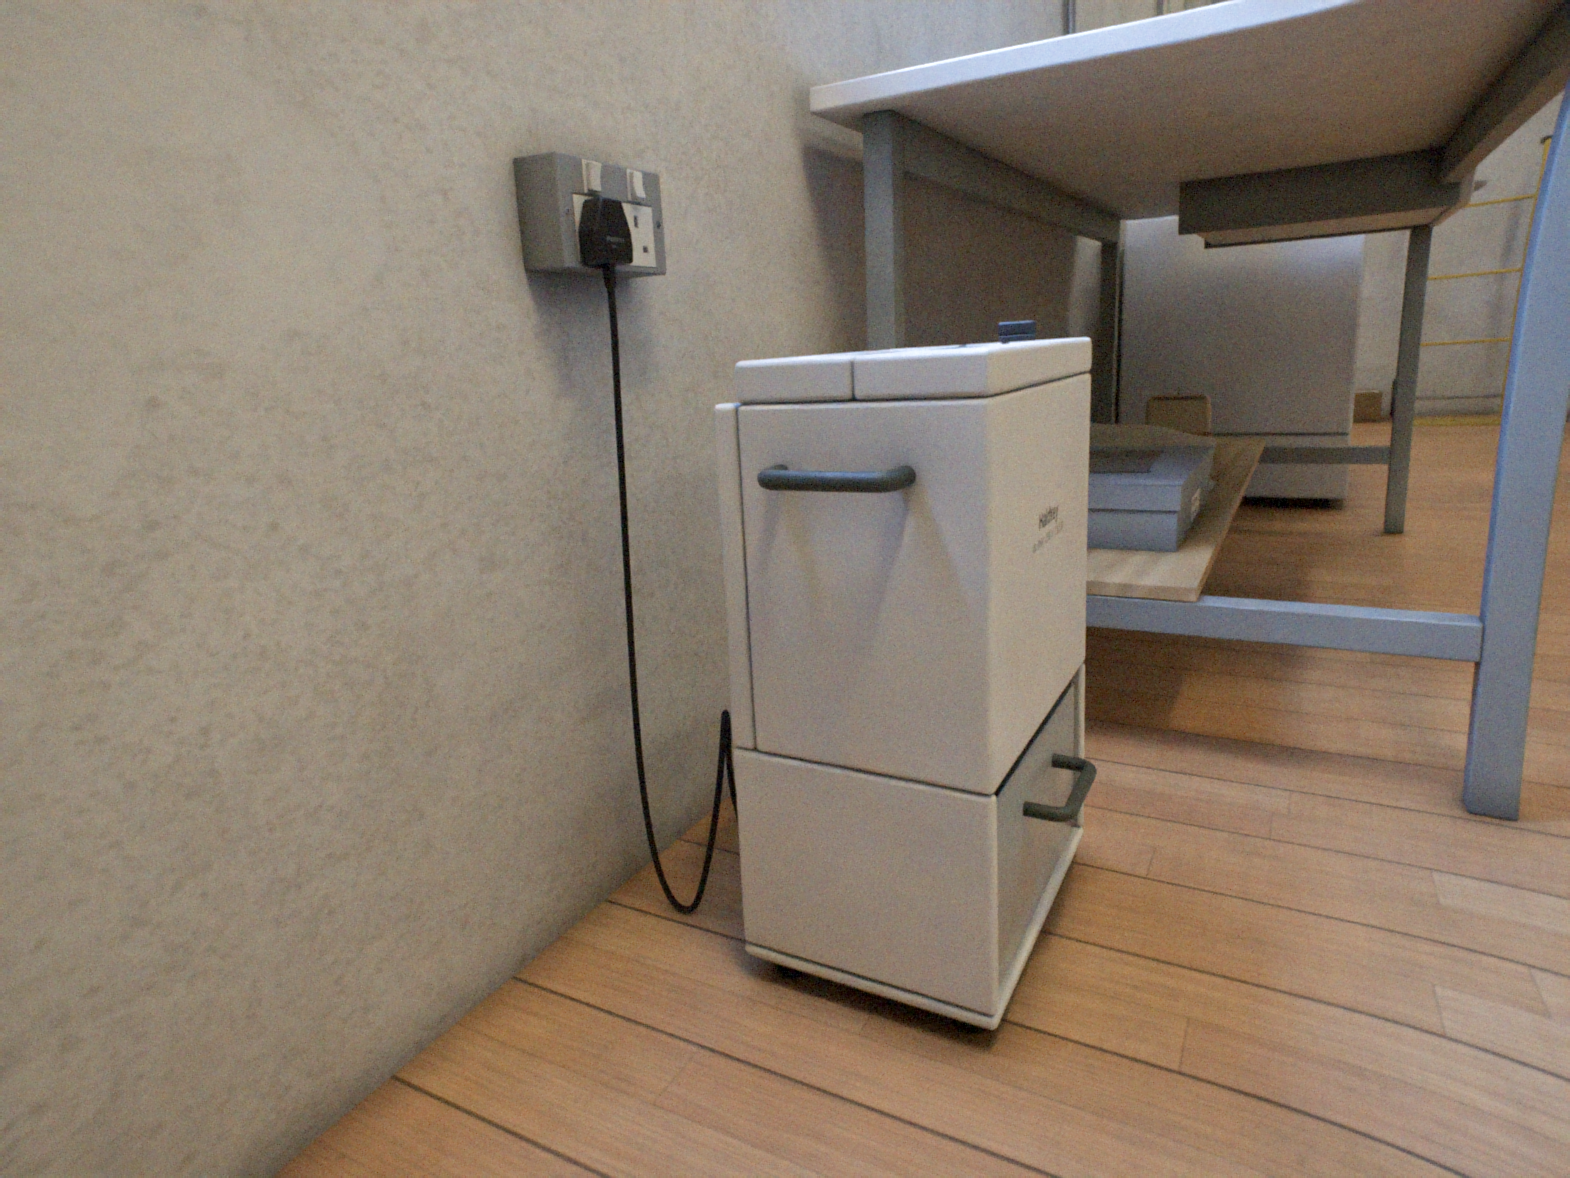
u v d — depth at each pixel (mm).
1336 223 2021
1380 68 1156
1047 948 847
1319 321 2592
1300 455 2421
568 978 842
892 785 718
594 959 866
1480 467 3237
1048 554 789
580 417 884
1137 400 2851
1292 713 1321
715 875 989
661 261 906
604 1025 781
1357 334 2560
